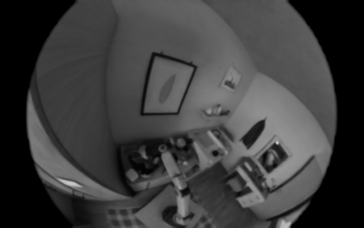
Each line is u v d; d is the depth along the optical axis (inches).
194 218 19.16
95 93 11.61
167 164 15.50
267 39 13.68
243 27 16.90
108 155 18.22
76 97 5.25
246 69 44.37
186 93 34.63
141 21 12.54
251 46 26.61
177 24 16.83
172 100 34.05
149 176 27.98
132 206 30.33
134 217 23.98
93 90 10.43
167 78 27.33
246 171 48.71
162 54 21.20
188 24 17.75
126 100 25.31
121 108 25.91
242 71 43.68
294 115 28.78
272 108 45.95
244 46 31.19
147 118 34.16
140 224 21.04
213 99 46.84
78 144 5.23
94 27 3.43
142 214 16.05
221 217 34.03
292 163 23.76
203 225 28.24
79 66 4.43
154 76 24.86
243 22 14.09
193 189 55.20
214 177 69.09
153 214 17.54
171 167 15.08
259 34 14.58
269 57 23.16
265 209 22.97
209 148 50.21
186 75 29.76
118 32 11.76
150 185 38.01
